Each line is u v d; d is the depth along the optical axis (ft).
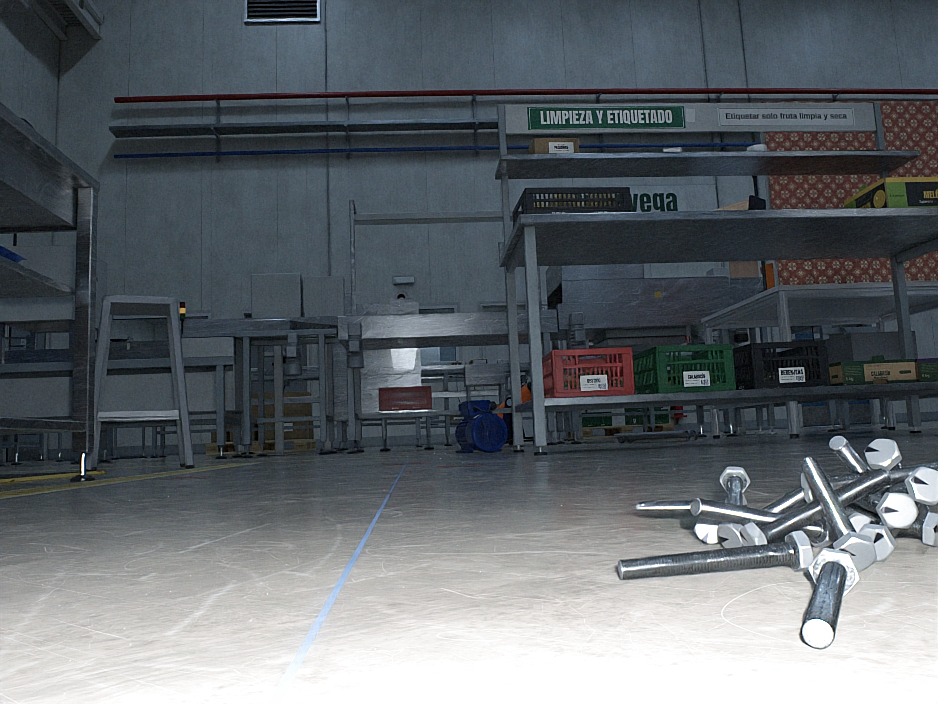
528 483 3.610
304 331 17.241
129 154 37.397
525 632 0.870
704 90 39.488
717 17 40.666
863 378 9.322
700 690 0.646
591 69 39.846
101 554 1.672
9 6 5.369
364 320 17.188
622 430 30.539
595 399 8.859
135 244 37.283
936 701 0.586
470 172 38.758
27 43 34.913
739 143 39.404
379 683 0.706
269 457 15.756
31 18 35.322
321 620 0.966
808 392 9.025
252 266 37.502
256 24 39.040
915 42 41.244
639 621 0.895
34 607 1.107
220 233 37.605
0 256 5.245
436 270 38.034
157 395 16.991
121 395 16.943
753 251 10.789
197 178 37.871
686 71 40.165
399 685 0.698
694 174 11.429
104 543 1.874
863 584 1.029
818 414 38.720
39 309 16.842
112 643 0.885
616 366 9.971
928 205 9.454
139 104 38.154
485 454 10.250
